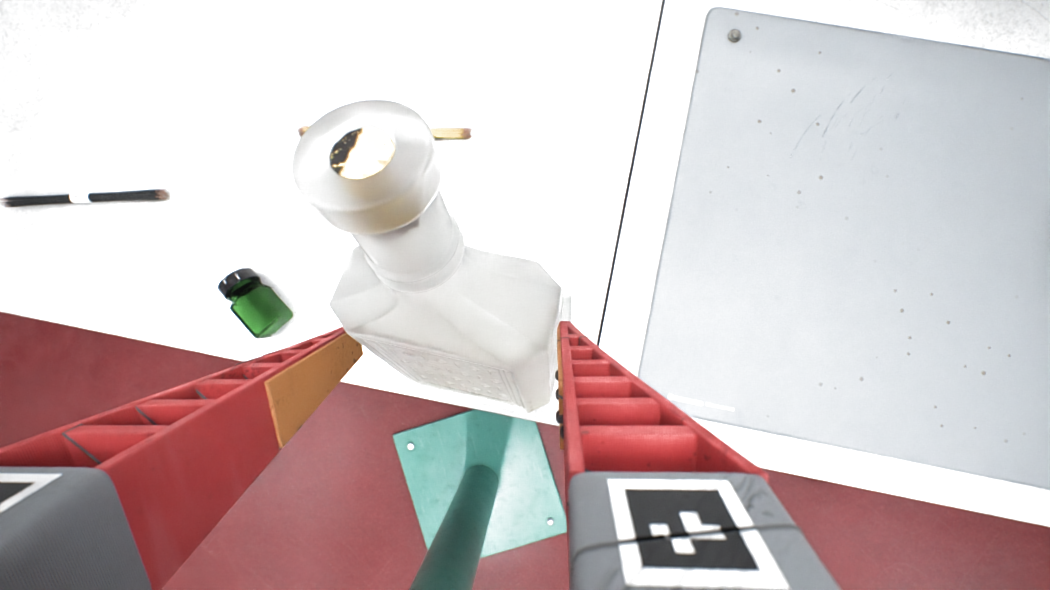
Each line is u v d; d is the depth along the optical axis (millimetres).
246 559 1420
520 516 1372
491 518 1376
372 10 510
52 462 88
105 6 524
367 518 1406
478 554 955
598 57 498
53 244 522
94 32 524
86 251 520
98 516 73
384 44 509
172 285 514
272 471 1422
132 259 517
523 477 1374
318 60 512
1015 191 473
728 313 484
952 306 474
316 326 506
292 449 1421
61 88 525
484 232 499
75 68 525
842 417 477
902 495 474
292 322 507
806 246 482
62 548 68
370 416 1412
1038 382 469
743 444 483
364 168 85
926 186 477
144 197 508
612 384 106
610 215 494
